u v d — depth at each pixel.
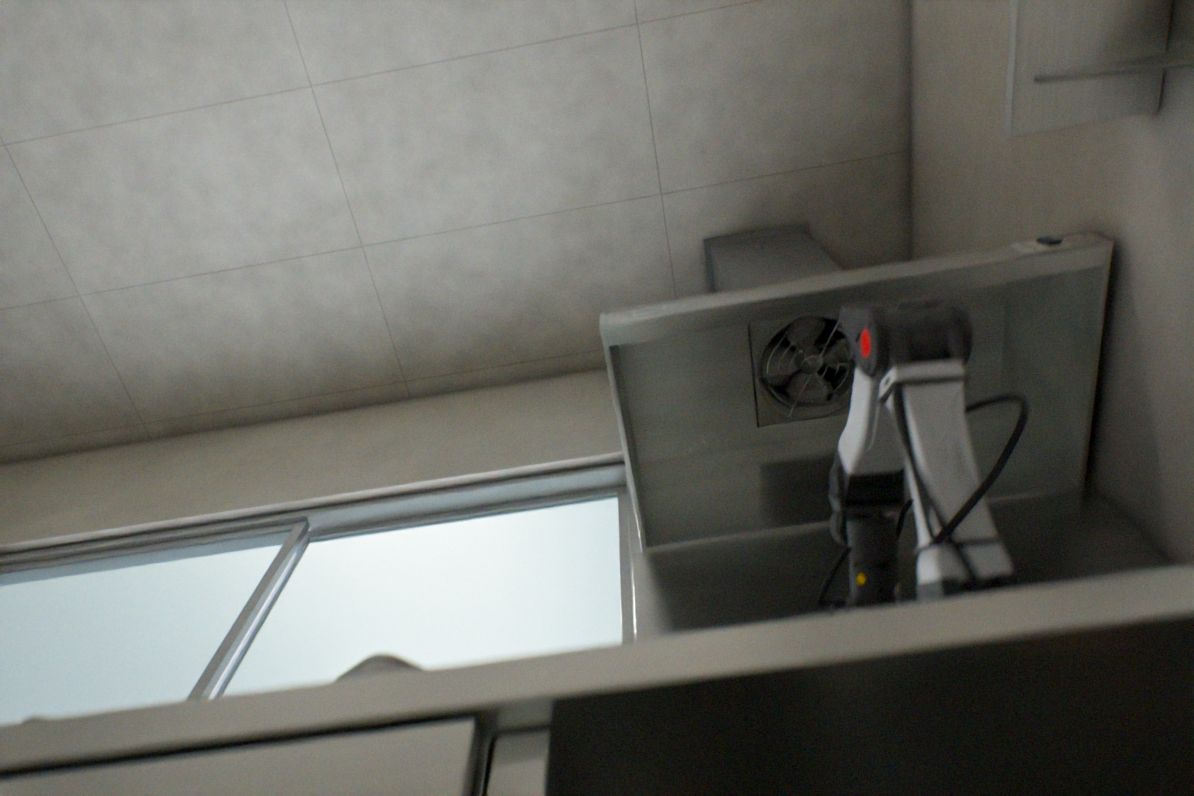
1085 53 1.101
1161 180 1.157
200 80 2.061
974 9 1.654
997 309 1.664
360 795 0.439
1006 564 0.638
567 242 2.257
